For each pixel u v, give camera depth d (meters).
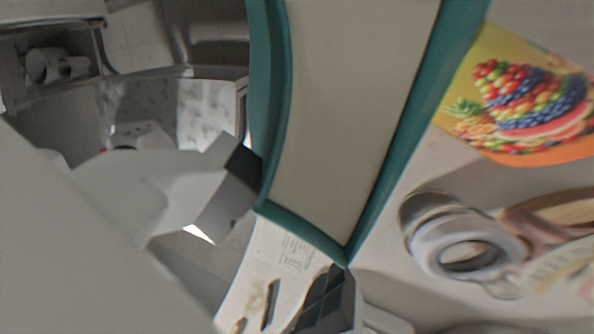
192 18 0.722
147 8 0.903
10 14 0.904
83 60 1.265
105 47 1.309
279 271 0.199
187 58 0.870
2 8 0.878
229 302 0.319
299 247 0.156
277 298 0.197
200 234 0.472
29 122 2.814
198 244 1.248
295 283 0.157
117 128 0.600
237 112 0.308
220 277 1.116
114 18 1.123
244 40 0.543
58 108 2.130
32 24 1.101
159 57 1.014
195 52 0.813
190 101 0.379
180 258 1.441
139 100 0.500
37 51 1.457
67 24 1.082
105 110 0.621
